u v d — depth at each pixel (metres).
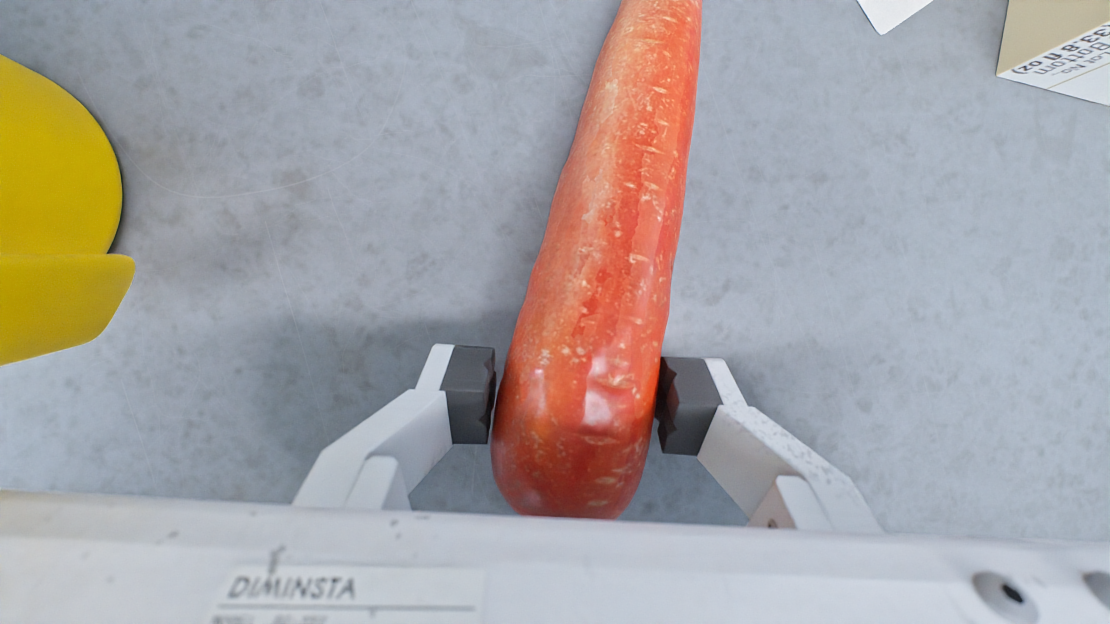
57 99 0.101
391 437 0.074
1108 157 0.136
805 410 0.129
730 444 0.084
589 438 0.082
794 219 0.128
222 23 0.116
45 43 0.113
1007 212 0.134
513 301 0.123
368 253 0.119
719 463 0.088
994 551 0.054
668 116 0.093
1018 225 0.134
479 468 0.122
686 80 0.097
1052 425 0.135
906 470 0.132
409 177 0.120
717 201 0.127
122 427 0.115
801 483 0.069
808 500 0.066
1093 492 0.137
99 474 0.115
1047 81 0.130
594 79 0.102
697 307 0.127
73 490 0.114
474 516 0.055
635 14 0.098
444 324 0.121
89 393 0.114
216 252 0.116
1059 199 0.135
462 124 0.121
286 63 0.117
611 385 0.084
